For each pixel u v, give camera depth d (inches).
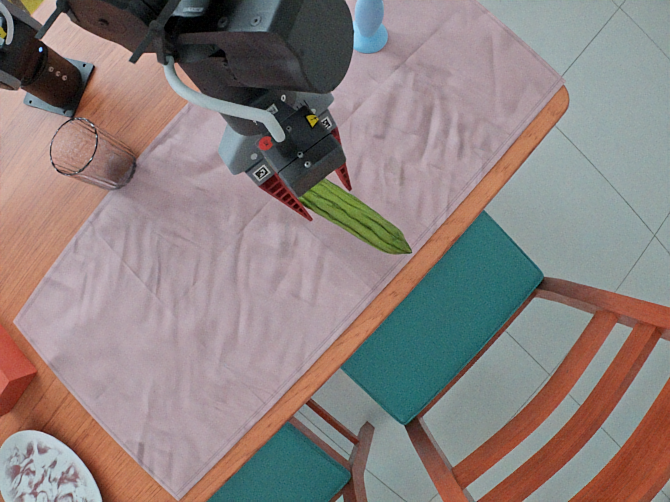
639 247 49.29
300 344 19.65
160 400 19.56
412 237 19.80
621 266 49.21
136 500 19.41
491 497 20.03
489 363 48.88
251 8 7.44
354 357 31.24
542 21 50.38
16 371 18.22
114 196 19.92
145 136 20.07
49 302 19.74
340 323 19.67
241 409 19.54
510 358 48.89
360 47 19.93
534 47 50.24
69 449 18.69
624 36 50.33
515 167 19.96
